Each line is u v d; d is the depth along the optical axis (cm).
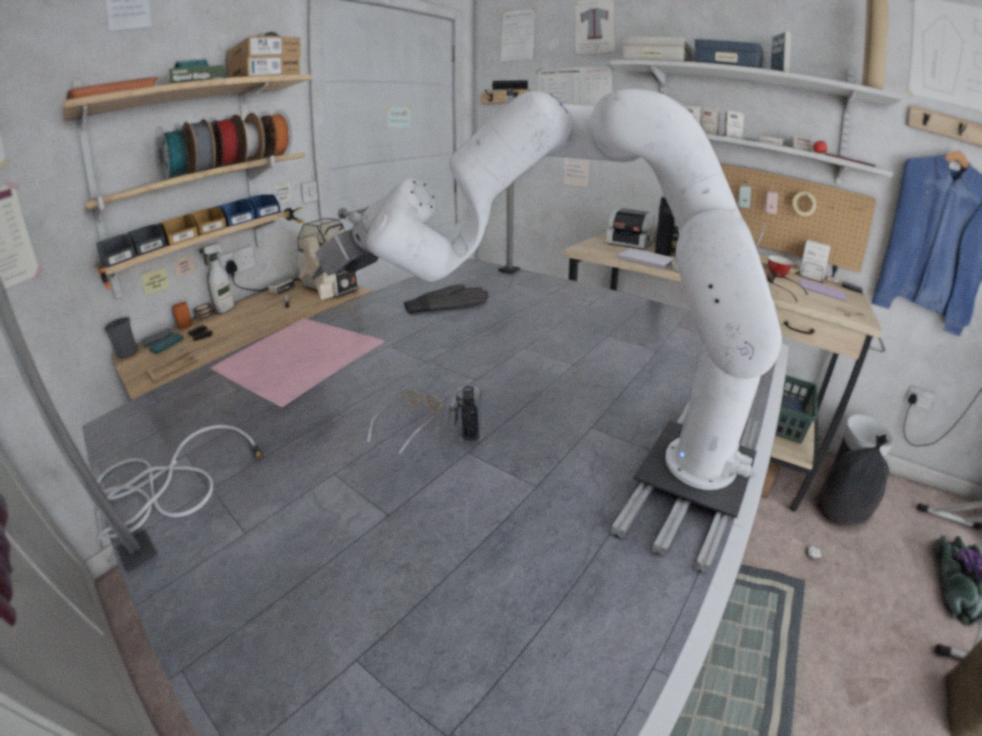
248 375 96.6
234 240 144.5
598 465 72.4
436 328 119.7
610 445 76.9
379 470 70.7
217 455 70.7
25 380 31.8
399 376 97.5
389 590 50.4
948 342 134.6
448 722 35.4
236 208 137.3
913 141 116.3
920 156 116.9
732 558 53.7
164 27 90.6
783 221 164.2
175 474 64.9
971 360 129.2
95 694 56.1
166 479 63.4
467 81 219.3
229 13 106.4
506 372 99.3
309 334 116.6
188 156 110.5
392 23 165.5
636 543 57.5
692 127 44.3
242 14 110.5
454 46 200.5
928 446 153.3
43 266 85.2
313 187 166.3
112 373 114.1
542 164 223.4
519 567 54.5
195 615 42.1
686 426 64.2
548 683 39.8
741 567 136.1
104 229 99.5
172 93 93.2
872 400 166.9
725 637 112.3
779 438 162.2
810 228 158.0
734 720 87.2
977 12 77.2
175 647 37.4
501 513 63.2
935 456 151.9
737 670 101.3
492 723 35.5
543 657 42.7
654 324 123.1
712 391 57.5
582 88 191.8
